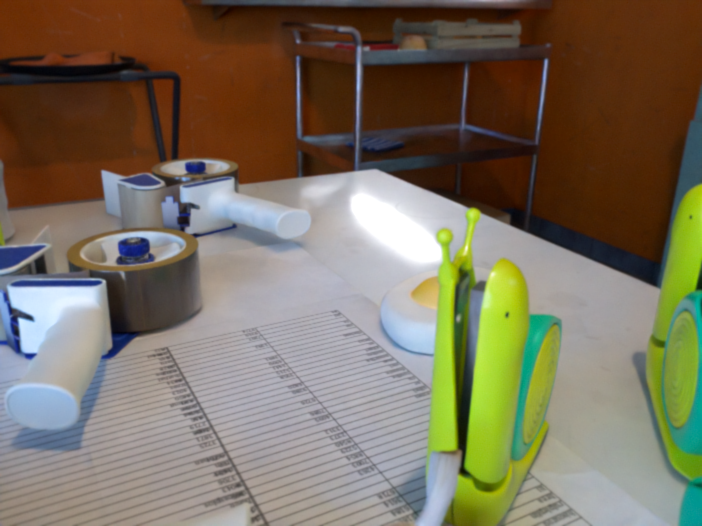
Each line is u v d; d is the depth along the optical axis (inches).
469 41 86.67
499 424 9.87
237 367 16.08
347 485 12.20
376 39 98.03
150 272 16.93
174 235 19.26
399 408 14.55
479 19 105.41
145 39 82.95
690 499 9.18
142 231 19.55
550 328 11.97
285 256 23.14
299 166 95.83
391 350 16.98
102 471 12.47
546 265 22.72
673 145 91.59
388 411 14.44
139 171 88.01
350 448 13.22
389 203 29.50
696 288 14.39
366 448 13.23
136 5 81.18
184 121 88.64
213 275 21.45
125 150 86.26
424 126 104.74
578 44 103.21
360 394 15.05
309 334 17.73
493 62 109.49
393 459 12.92
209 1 77.57
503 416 9.86
